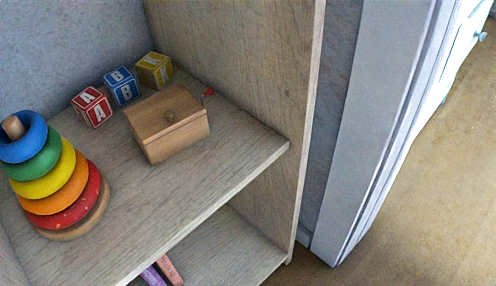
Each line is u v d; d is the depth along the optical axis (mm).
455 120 984
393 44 317
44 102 477
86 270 337
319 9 290
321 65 428
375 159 433
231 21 383
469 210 780
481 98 1042
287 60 354
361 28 335
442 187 833
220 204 396
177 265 687
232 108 483
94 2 453
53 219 341
